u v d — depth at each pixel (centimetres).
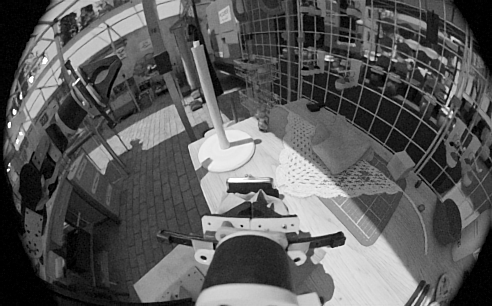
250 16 152.1
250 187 23.9
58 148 9.3
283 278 5.5
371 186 25.7
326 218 23.7
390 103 58.1
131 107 271.7
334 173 28.9
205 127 187.2
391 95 58.8
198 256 9.1
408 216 18.2
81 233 54.5
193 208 107.3
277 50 147.5
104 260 60.3
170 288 31.9
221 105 228.0
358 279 14.1
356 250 18.0
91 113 13.8
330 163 29.0
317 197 27.2
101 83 13.7
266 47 194.4
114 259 67.2
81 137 94.7
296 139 39.6
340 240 10.1
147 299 26.8
